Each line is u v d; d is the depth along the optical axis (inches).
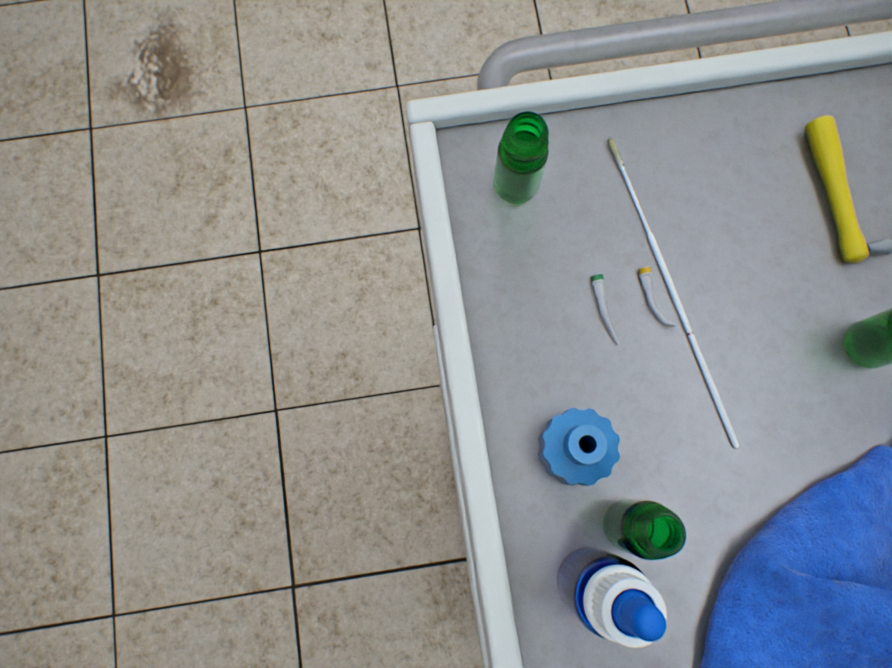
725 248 12.25
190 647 45.63
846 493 10.91
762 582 10.42
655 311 11.87
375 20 55.47
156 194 52.42
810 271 12.15
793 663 10.28
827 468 11.43
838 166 12.11
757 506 11.31
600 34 14.66
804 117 12.78
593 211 12.42
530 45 14.62
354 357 49.66
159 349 49.88
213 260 51.29
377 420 48.69
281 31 55.32
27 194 52.49
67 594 46.38
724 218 12.37
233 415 48.85
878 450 11.30
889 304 12.01
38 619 46.06
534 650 10.87
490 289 12.12
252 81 54.39
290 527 47.19
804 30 15.14
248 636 45.74
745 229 12.32
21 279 51.07
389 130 53.42
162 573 46.62
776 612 10.37
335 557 46.75
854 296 12.05
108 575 46.62
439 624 45.81
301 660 45.45
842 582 10.10
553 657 10.84
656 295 12.08
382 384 49.23
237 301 50.60
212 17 55.62
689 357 11.84
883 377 11.75
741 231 12.32
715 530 11.23
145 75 54.56
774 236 12.29
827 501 10.89
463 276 12.17
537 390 11.74
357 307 50.44
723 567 11.11
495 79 14.45
